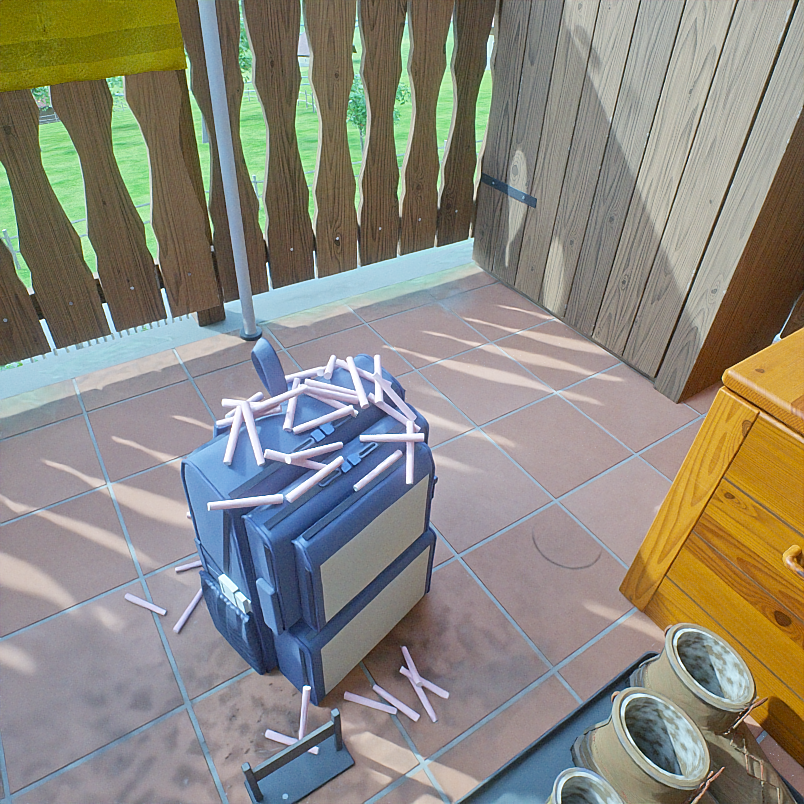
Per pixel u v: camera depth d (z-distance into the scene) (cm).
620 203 136.5
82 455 121.1
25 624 91.8
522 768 78.5
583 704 83.4
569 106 139.4
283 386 73.1
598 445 129.5
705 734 72.5
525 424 134.0
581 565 105.0
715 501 78.1
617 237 140.5
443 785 76.9
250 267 151.5
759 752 72.6
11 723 80.0
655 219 130.1
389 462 72.2
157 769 76.8
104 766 76.6
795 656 74.6
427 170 165.2
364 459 71.3
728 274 119.7
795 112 98.9
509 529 110.8
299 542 63.5
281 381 72.6
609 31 123.7
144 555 103.1
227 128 122.7
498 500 116.2
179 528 107.9
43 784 74.4
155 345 152.3
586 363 153.4
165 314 145.5
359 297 175.1
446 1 139.6
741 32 101.8
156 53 89.2
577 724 83.2
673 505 84.4
